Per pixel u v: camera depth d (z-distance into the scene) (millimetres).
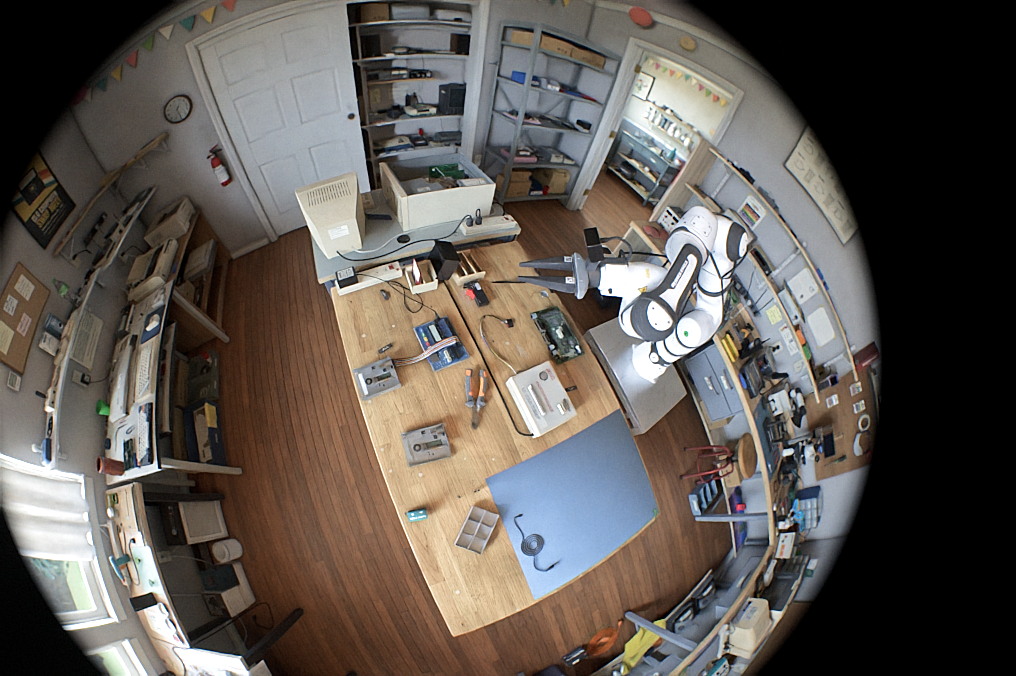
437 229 1075
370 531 1308
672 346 690
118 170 623
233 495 1328
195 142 980
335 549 1254
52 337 396
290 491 1372
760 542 730
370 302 967
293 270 2010
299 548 1239
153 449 727
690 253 351
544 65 1186
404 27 1051
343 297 976
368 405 820
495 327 933
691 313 571
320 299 1888
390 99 1808
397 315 946
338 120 1417
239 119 1044
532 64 946
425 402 827
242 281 1984
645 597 1031
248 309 1863
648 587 1062
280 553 1214
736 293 987
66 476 384
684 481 1355
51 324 382
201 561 1021
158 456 729
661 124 1763
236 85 790
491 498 717
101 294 815
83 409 604
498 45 1013
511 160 1776
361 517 1338
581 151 1849
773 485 586
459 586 611
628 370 885
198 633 593
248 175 1497
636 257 1722
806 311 480
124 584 397
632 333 485
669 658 402
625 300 505
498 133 1885
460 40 1113
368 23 804
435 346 856
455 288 996
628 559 1179
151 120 584
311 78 1010
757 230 690
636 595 1052
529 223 2282
